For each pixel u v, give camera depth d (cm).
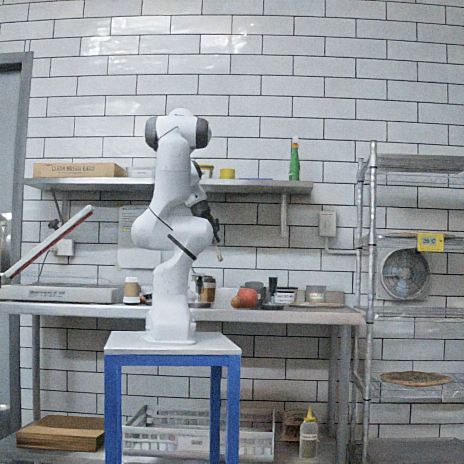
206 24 274.1
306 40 273.6
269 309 219.3
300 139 274.0
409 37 273.1
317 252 274.2
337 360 274.5
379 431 274.4
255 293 229.6
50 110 275.1
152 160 274.7
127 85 274.6
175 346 167.7
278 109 274.0
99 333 275.5
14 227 275.0
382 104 273.5
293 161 256.4
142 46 274.4
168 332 170.9
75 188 266.6
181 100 274.4
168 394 275.3
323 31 273.5
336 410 274.5
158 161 176.1
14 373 275.4
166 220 178.7
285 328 274.5
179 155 174.7
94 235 275.2
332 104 273.7
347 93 273.6
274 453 236.1
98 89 274.8
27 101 274.6
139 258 274.2
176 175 175.2
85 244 275.3
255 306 238.4
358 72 273.4
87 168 250.6
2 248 283.2
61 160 275.2
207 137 183.2
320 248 274.4
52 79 275.0
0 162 283.1
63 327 275.7
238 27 273.9
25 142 274.7
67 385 276.1
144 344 169.5
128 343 170.2
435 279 273.7
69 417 261.4
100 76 274.8
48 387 276.0
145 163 274.8
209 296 231.7
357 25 273.3
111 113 274.8
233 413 166.2
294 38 273.7
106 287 231.2
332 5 273.4
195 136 181.7
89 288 219.4
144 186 258.2
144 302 232.3
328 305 240.4
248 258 274.5
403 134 273.4
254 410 263.6
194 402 275.3
